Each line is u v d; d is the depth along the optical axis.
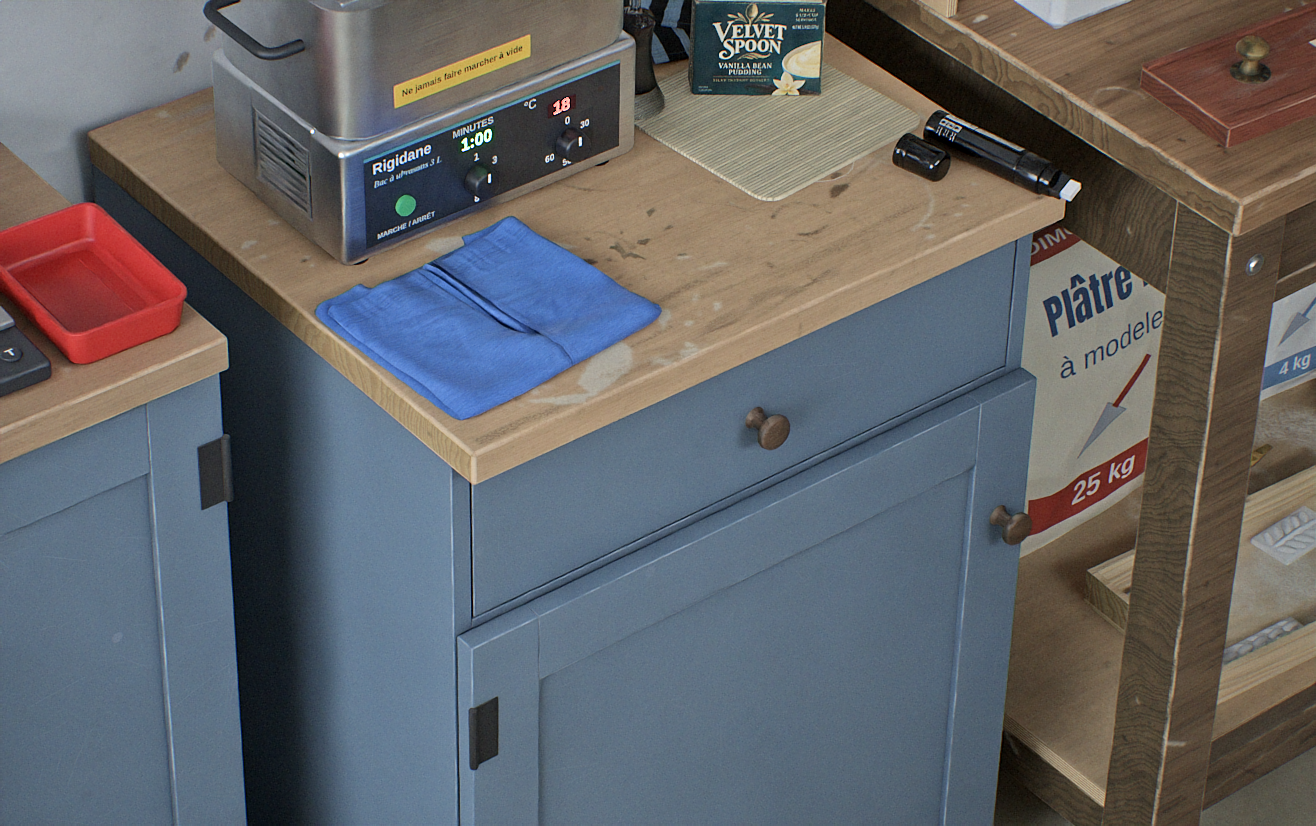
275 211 3.017
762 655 3.168
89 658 2.912
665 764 3.156
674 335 2.914
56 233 2.885
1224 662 3.637
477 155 2.986
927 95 3.337
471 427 2.815
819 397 3.070
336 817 3.228
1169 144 3.053
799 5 3.137
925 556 3.247
